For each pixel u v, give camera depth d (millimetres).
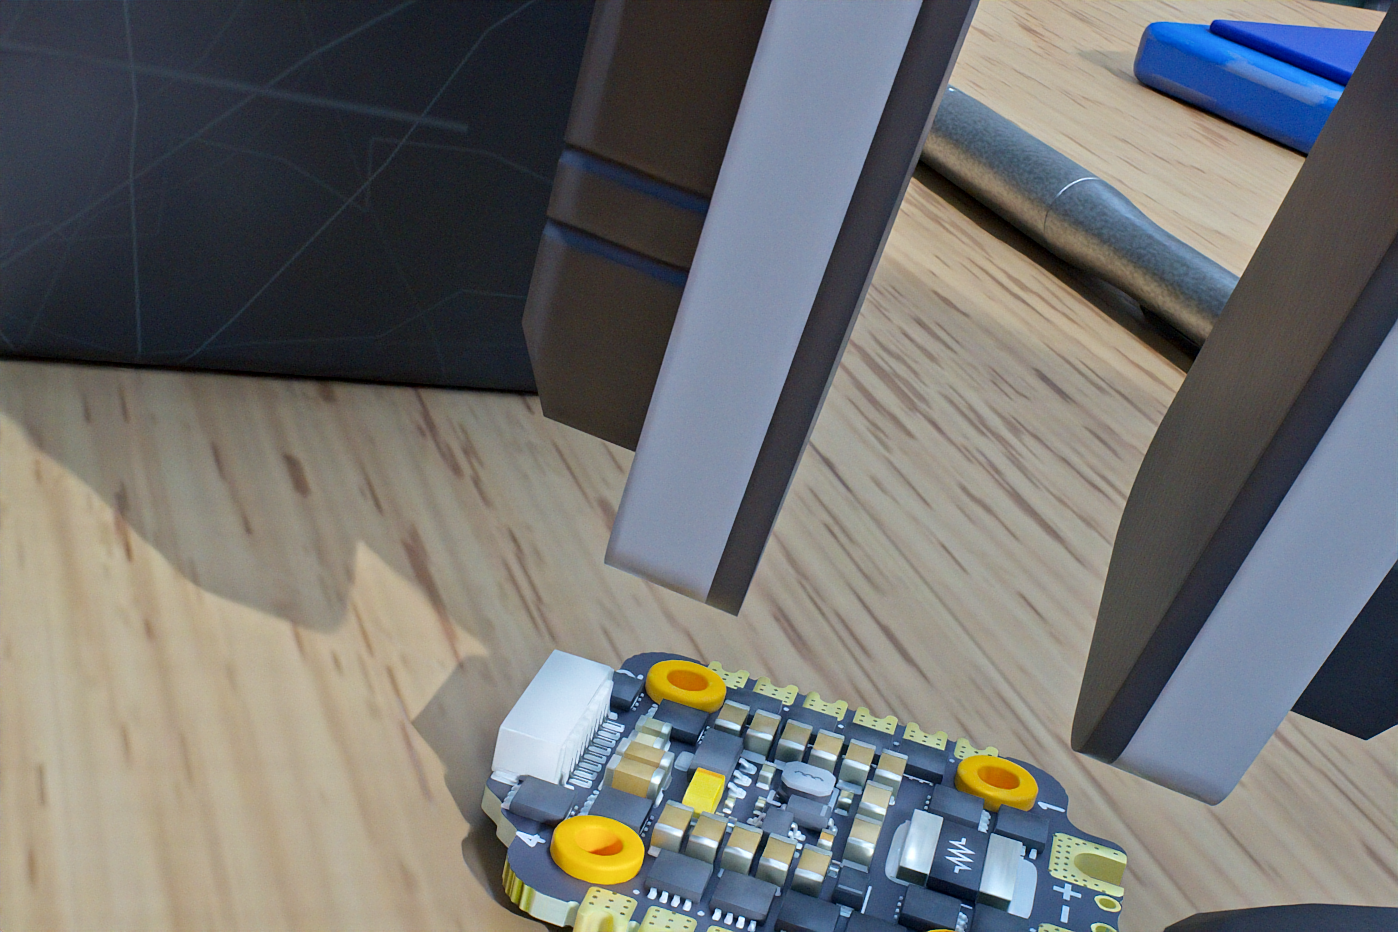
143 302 165
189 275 165
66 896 107
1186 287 226
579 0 165
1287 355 84
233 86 160
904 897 117
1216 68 349
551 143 170
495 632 141
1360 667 92
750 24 81
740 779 125
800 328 84
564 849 113
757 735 127
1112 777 141
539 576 150
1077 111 333
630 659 136
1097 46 390
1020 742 142
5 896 106
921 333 217
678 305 91
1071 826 128
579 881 113
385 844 117
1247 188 309
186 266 165
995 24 389
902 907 115
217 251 165
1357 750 152
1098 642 102
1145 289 232
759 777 125
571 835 114
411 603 142
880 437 188
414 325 173
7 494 145
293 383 172
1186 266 228
